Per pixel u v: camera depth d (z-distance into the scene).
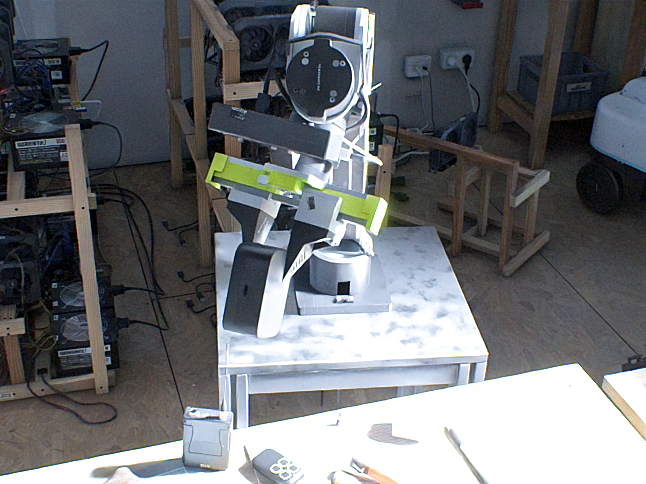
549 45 3.352
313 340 1.361
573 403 1.280
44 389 2.391
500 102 3.772
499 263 2.935
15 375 2.372
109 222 3.161
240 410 1.349
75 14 3.180
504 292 2.873
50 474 1.139
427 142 2.922
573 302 2.838
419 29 3.608
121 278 2.876
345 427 1.220
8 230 2.516
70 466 1.151
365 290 1.448
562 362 2.588
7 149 3.079
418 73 3.659
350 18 0.930
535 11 3.727
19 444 2.255
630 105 3.179
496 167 3.005
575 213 3.311
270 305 0.900
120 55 3.297
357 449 1.186
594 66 3.650
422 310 1.433
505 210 2.843
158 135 3.490
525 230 3.031
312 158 0.914
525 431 1.229
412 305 1.444
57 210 2.155
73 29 3.202
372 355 1.335
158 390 2.438
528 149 3.748
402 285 1.490
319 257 1.412
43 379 2.395
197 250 3.026
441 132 2.941
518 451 1.197
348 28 0.927
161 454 1.174
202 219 2.854
